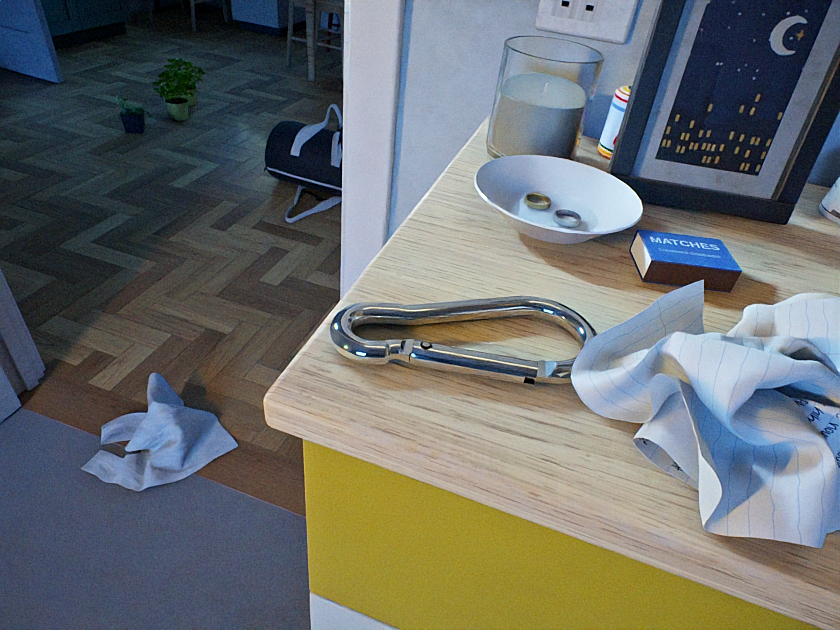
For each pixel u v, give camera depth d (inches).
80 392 56.26
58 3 135.76
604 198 16.26
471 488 9.09
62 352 60.36
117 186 89.84
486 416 9.78
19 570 42.50
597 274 13.84
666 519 8.53
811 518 7.89
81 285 69.50
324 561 13.40
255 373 60.82
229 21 181.94
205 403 56.85
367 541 12.17
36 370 56.46
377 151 25.23
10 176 88.71
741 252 15.50
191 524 46.64
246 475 50.73
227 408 56.63
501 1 20.77
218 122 114.99
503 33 21.36
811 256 15.73
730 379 8.61
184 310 67.79
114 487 48.57
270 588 43.24
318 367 10.30
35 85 120.06
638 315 10.96
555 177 17.04
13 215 80.14
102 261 73.81
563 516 8.72
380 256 13.47
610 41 20.11
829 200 17.79
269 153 91.00
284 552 45.57
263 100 127.93
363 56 22.98
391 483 10.60
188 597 42.15
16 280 68.97
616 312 12.65
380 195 26.50
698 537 8.34
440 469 9.08
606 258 14.50
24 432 52.02
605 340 10.98
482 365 10.21
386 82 23.28
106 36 153.07
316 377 10.09
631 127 16.40
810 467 8.28
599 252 14.70
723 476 8.95
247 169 99.50
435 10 21.70
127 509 47.11
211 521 47.02
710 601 9.44
